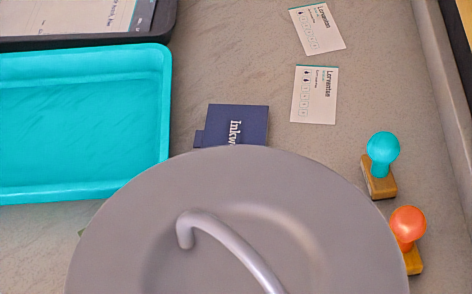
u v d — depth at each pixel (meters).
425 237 0.646
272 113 0.755
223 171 0.188
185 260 0.174
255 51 0.819
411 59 0.794
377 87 0.770
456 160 0.675
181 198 0.183
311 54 0.808
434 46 0.745
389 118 0.740
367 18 0.843
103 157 0.727
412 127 0.730
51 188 0.659
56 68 0.792
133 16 0.861
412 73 0.780
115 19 0.860
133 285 0.167
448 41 0.738
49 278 0.643
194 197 0.183
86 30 0.850
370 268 0.167
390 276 0.165
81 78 0.800
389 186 0.663
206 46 0.829
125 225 0.178
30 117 0.769
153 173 0.188
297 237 0.176
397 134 0.726
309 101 0.762
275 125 0.744
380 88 0.768
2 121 0.768
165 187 0.185
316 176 0.185
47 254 0.659
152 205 0.182
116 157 0.726
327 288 0.164
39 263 0.653
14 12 0.881
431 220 0.657
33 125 0.762
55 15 0.872
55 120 0.764
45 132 0.754
